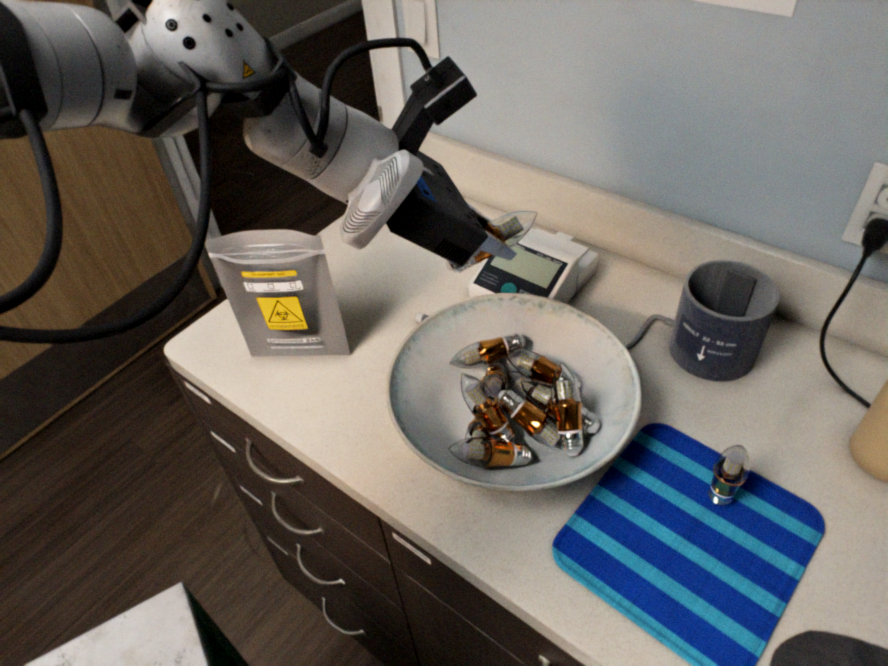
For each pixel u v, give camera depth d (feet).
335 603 4.437
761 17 2.536
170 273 7.340
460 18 3.406
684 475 2.607
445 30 3.511
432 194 1.884
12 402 6.405
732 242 3.113
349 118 1.733
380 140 1.784
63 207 6.095
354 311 3.425
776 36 2.543
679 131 3.025
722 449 2.693
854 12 2.342
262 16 12.752
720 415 2.811
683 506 2.515
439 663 3.584
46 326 6.398
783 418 2.779
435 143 3.969
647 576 2.336
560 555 2.412
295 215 9.223
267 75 1.544
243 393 3.083
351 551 3.321
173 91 1.480
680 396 2.897
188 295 7.662
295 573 4.709
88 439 6.693
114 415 6.892
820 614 2.218
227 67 1.454
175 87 1.472
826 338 3.074
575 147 3.438
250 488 3.934
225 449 3.726
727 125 2.869
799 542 2.384
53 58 1.169
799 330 3.120
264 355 3.233
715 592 2.280
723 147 2.939
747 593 2.271
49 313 6.373
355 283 3.581
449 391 2.880
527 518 2.538
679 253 3.339
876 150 2.562
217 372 3.188
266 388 3.095
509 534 2.497
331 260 3.736
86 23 1.241
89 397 7.093
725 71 2.739
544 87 3.337
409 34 3.661
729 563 2.348
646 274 3.471
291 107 1.605
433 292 3.486
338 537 3.316
